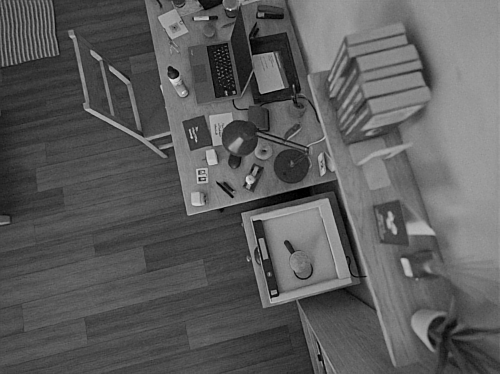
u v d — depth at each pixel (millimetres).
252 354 1859
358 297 1514
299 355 1860
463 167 565
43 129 2126
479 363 541
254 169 1255
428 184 689
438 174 644
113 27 2282
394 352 662
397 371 772
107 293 1921
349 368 843
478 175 533
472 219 575
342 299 1524
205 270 1951
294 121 1365
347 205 724
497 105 462
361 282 1400
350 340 1023
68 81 2196
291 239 1215
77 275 1941
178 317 1896
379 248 704
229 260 1964
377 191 730
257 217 1203
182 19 1461
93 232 1993
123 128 1478
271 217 1206
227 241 1987
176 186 2054
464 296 656
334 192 1427
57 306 1905
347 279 1160
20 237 1984
